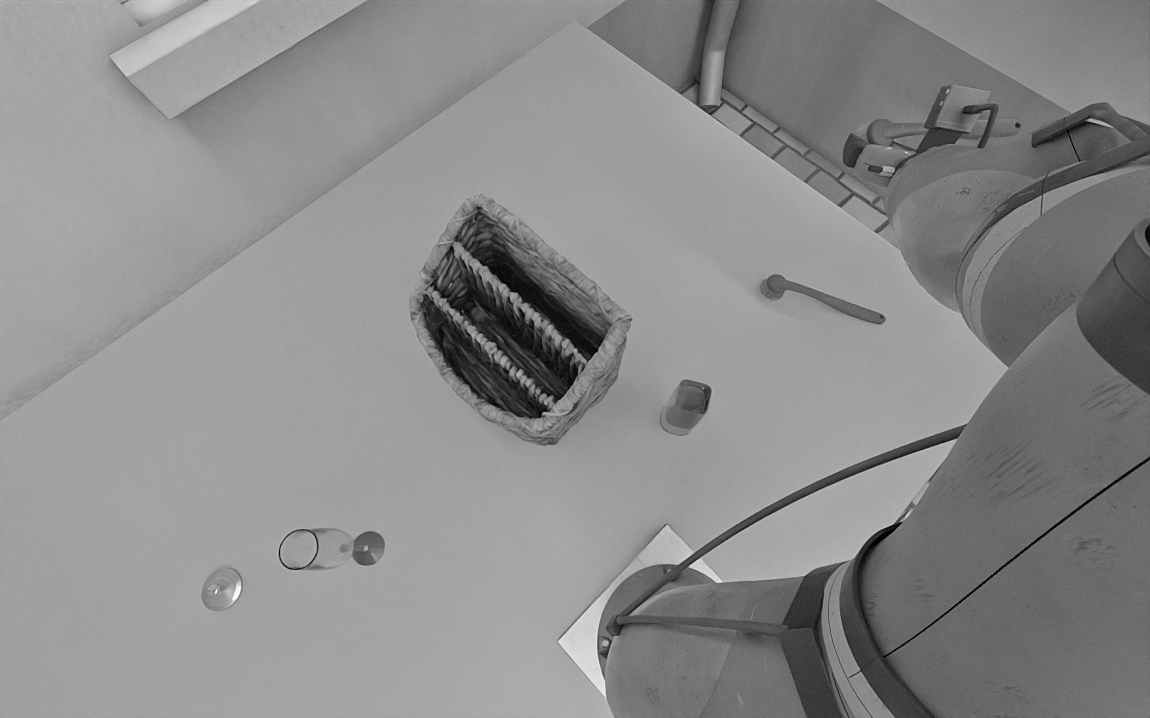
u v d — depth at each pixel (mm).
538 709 749
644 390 914
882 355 928
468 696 757
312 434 899
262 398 923
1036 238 271
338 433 898
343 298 990
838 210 1037
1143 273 135
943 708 210
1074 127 391
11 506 866
